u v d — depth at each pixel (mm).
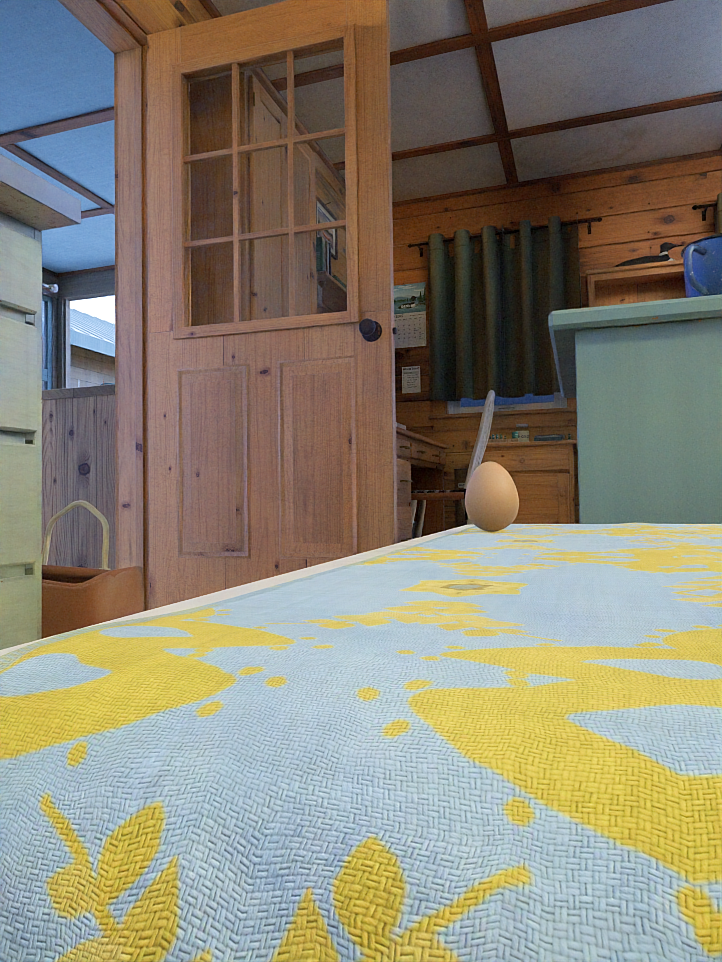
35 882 82
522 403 4354
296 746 86
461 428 4275
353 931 69
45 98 3030
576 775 75
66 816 86
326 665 106
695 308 694
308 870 74
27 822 87
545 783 75
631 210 3995
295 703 94
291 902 72
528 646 121
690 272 727
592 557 301
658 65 3072
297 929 70
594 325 730
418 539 470
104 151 3498
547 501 3750
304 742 86
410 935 67
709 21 2790
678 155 3895
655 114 3470
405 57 2969
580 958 63
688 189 3897
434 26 2797
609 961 62
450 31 2828
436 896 69
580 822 71
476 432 4260
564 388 1153
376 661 107
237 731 90
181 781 85
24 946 78
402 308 4431
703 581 212
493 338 4098
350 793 79
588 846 69
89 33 2613
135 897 77
